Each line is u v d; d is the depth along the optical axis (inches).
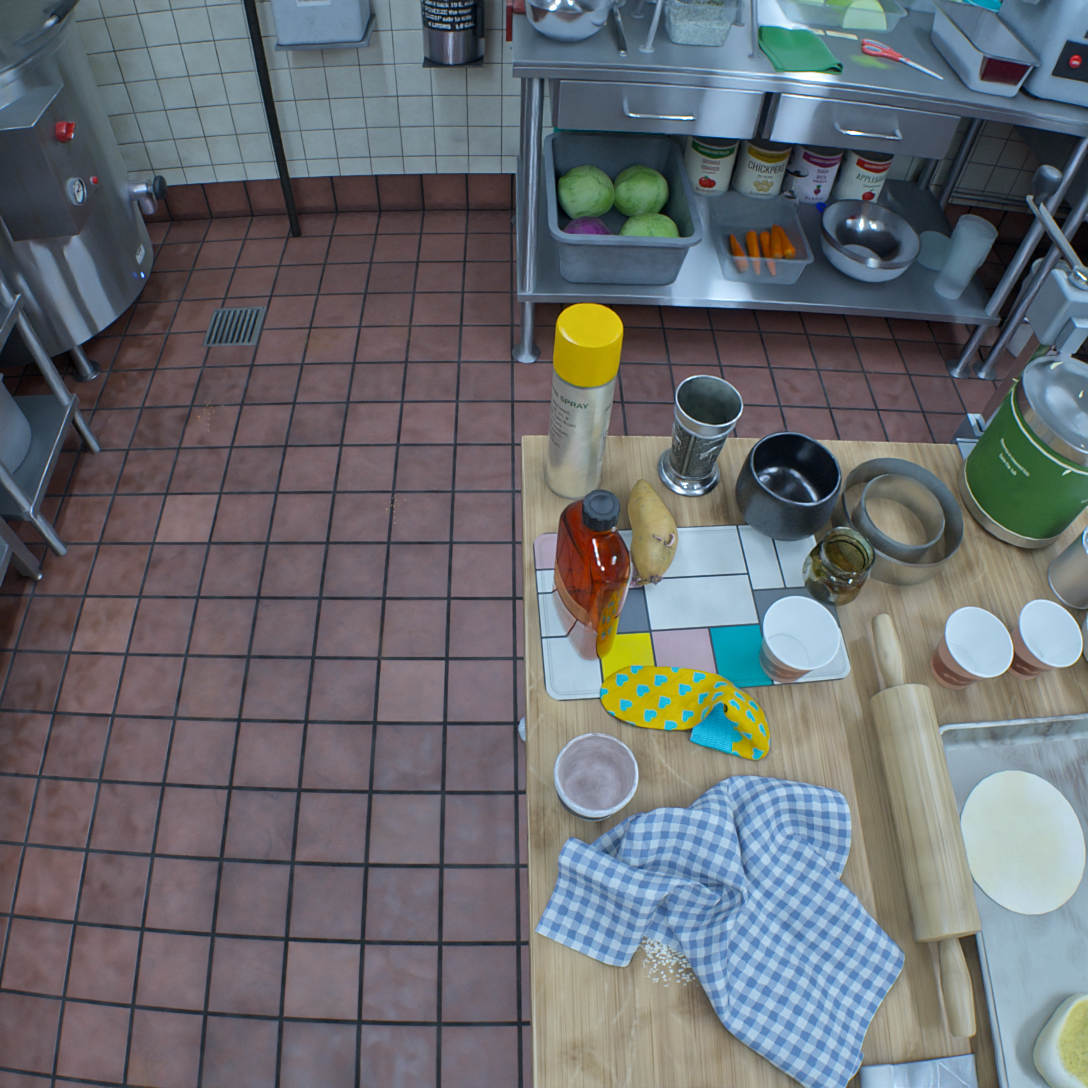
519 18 64.78
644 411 87.10
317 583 74.54
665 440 38.99
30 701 66.80
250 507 78.82
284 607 73.08
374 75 88.46
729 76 61.20
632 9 66.88
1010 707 31.98
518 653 71.54
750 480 34.07
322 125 93.67
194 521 77.72
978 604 34.67
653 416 86.77
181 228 103.12
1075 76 60.24
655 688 32.01
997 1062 23.71
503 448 83.69
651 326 94.37
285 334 91.96
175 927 57.62
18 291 73.05
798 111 63.66
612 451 38.50
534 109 65.20
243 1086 51.78
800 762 30.63
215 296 95.50
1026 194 101.29
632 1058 24.83
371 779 64.98
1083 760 30.59
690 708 31.59
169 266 98.69
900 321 97.45
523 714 68.52
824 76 61.54
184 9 79.31
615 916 26.51
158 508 78.41
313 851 61.57
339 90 89.81
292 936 57.94
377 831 62.71
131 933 57.07
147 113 89.87
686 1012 25.67
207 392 86.87
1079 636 30.98
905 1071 24.11
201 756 65.21
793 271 86.10
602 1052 24.92
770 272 83.55
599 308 30.14
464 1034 54.77
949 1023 24.31
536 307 95.41
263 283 96.85
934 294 86.38
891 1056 24.75
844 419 87.82
